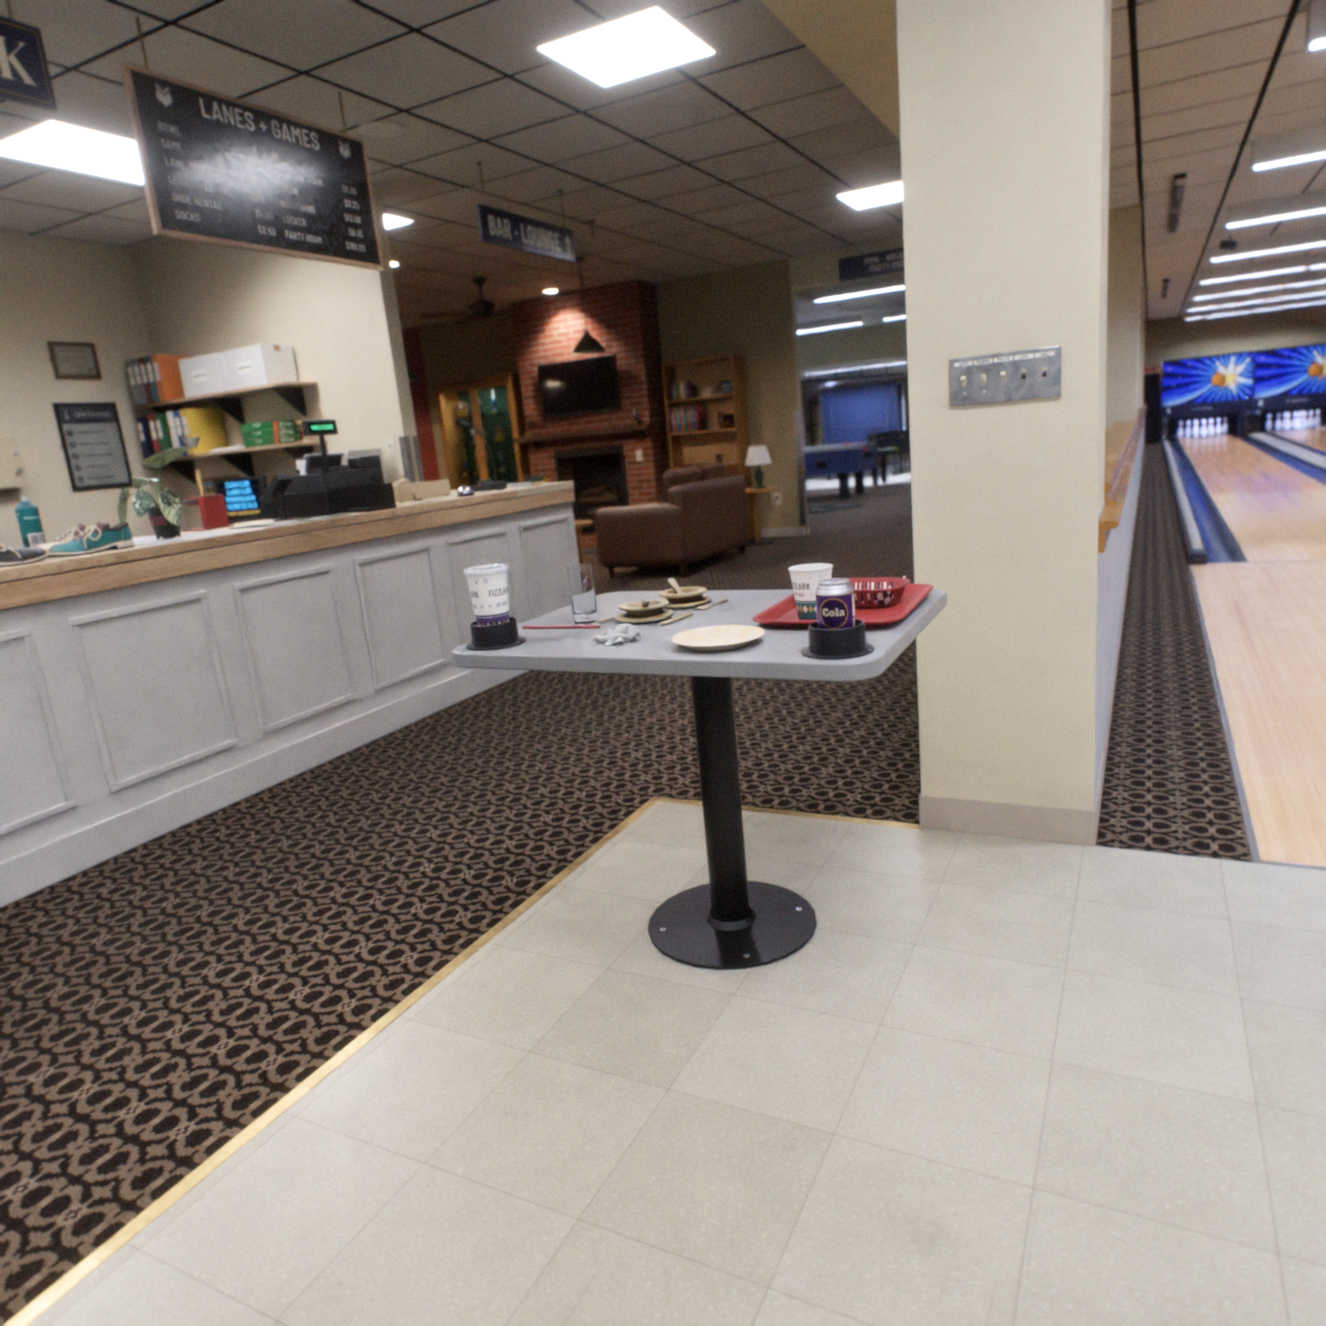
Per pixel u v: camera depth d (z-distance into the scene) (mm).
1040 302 2164
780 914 2199
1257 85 4933
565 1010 1925
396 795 3272
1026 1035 1712
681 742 3544
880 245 8749
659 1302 1253
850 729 3504
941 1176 1415
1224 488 10404
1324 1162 1373
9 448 5691
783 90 4588
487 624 1941
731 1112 1590
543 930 2254
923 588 2069
